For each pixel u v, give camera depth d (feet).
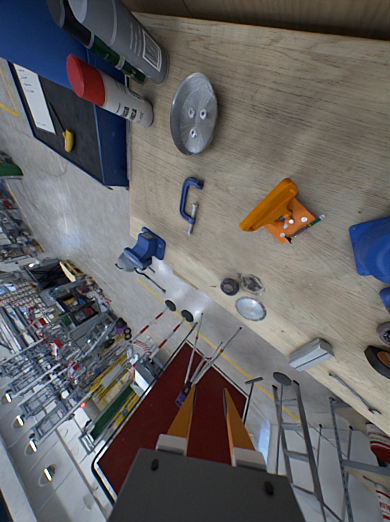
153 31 1.141
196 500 0.297
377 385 1.355
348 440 4.836
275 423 7.892
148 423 5.119
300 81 0.851
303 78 0.840
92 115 1.554
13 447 27.012
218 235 1.613
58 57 1.191
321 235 1.106
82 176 7.992
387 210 0.877
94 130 1.636
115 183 2.036
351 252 1.052
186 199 1.643
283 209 0.960
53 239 18.989
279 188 0.791
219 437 5.401
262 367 6.452
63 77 1.307
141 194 2.020
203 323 7.588
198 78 1.026
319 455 5.516
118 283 12.275
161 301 9.214
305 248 1.202
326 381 1.651
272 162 1.081
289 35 0.804
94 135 1.672
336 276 1.166
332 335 1.388
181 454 0.393
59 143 2.175
